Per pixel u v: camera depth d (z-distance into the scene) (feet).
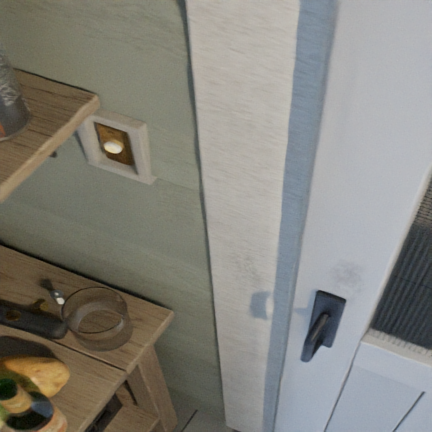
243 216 2.850
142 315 4.044
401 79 1.731
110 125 2.671
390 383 3.526
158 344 5.016
